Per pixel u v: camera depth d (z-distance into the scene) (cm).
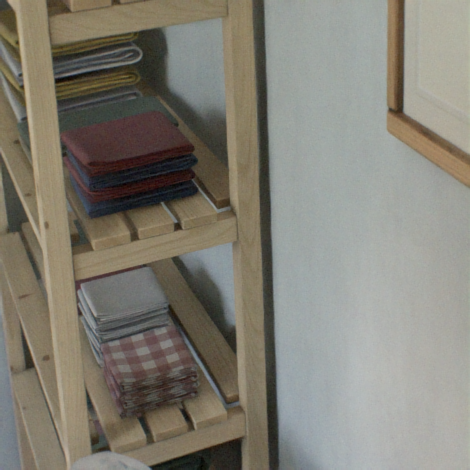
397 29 125.9
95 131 192.1
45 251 169.8
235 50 171.5
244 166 178.5
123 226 175.7
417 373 138.8
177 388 195.0
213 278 225.4
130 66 230.1
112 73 226.2
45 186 165.7
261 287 187.0
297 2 158.5
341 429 167.8
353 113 145.5
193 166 197.5
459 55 115.1
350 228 152.4
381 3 132.7
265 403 194.9
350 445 165.1
